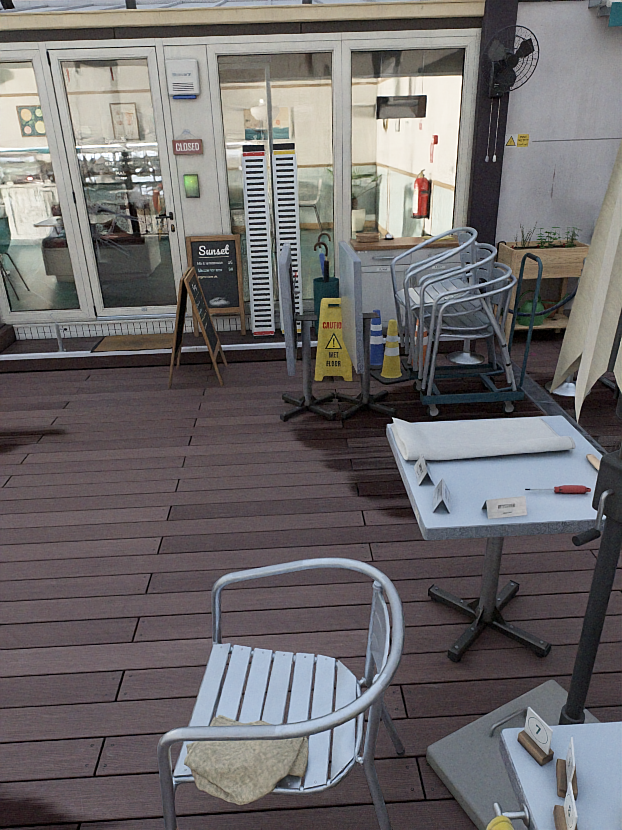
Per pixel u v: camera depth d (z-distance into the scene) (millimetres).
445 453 2090
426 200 6409
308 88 9407
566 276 5097
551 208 5285
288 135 9666
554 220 5329
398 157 8049
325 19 4591
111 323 5507
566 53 4787
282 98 9450
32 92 9268
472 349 5290
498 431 2271
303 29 4637
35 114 9384
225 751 1429
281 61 4929
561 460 2082
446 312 3834
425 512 1826
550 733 1068
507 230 5348
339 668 1701
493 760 1812
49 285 6940
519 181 5178
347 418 4123
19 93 9247
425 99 4986
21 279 7291
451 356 5126
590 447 2158
